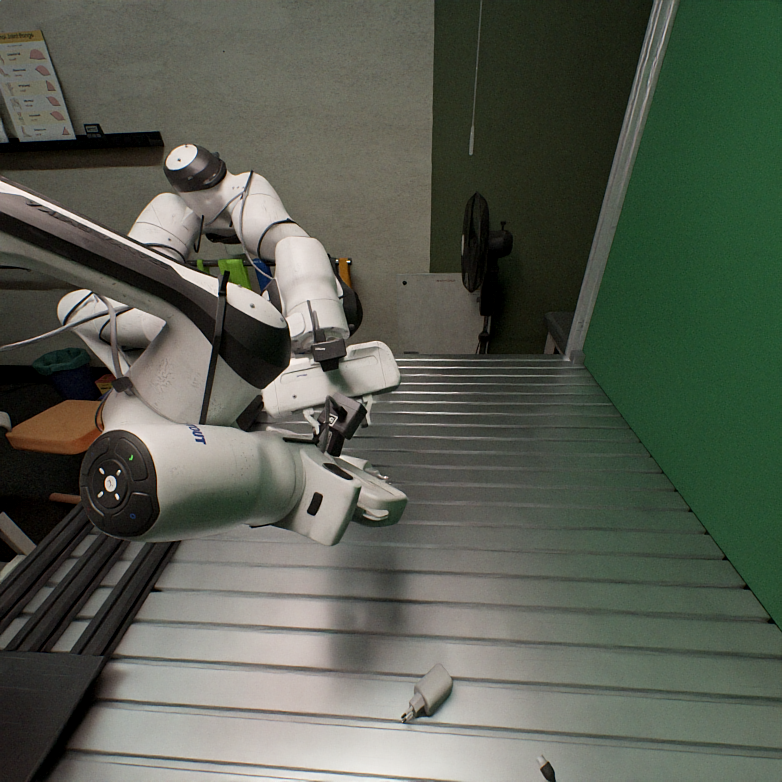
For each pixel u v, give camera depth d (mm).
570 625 582
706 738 468
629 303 986
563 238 1878
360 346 539
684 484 776
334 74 1597
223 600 633
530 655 550
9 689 498
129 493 228
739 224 646
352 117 1676
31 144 1758
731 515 658
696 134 749
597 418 1013
